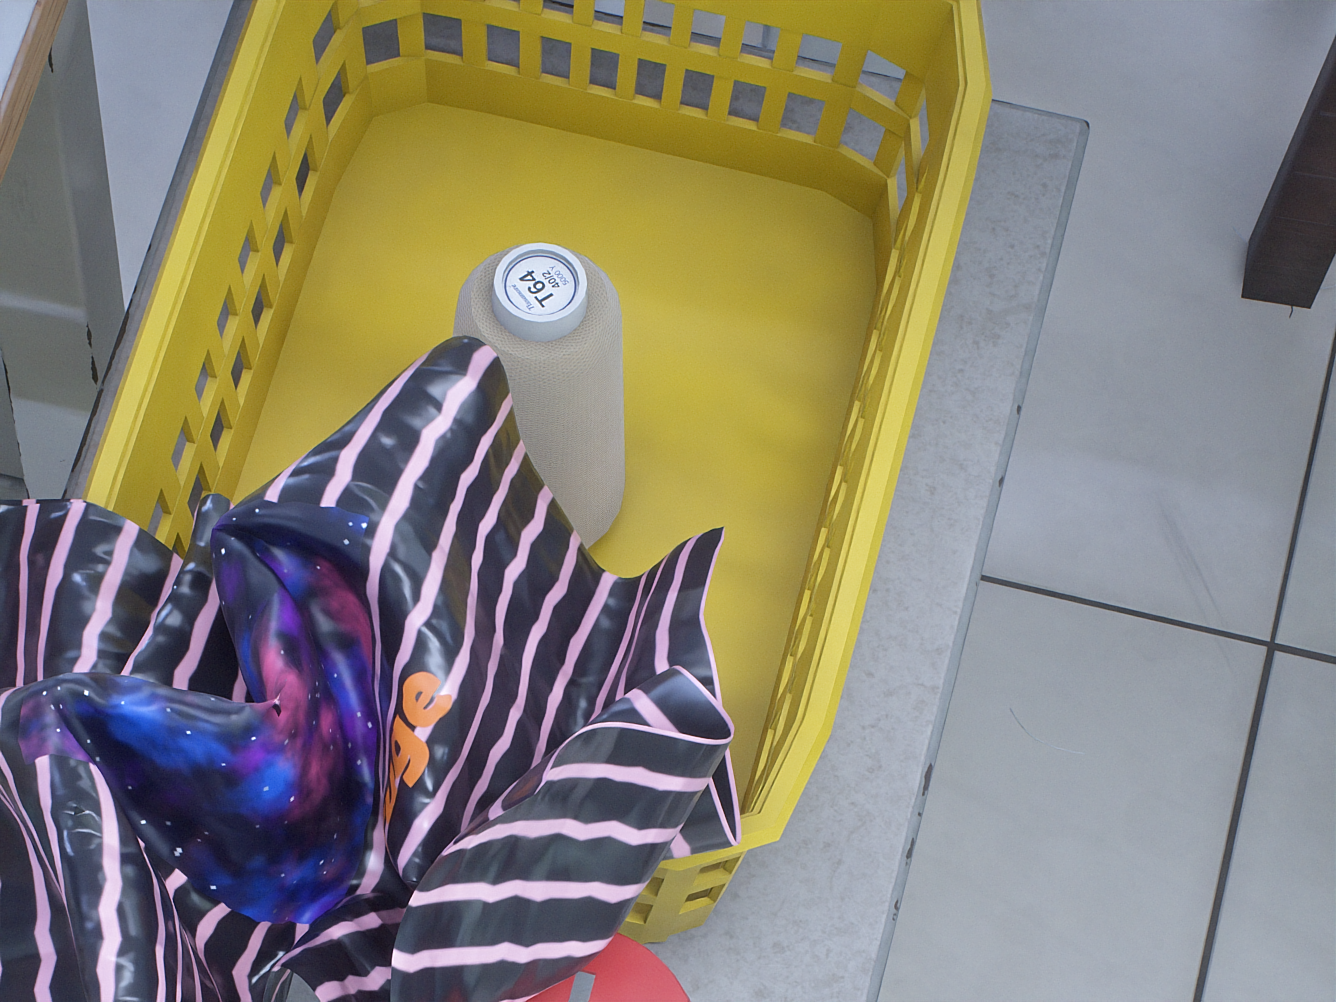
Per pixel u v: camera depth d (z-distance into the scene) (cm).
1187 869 180.7
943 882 180.2
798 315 118.9
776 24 115.2
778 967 110.9
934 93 113.5
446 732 96.5
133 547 104.7
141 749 95.7
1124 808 181.9
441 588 97.1
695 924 110.9
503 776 99.6
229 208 110.2
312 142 117.2
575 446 109.2
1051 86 197.4
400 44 119.5
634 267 119.4
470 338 100.4
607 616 104.7
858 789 113.1
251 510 98.1
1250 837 181.4
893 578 115.8
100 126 126.7
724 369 118.1
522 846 94.5
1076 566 186.8
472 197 120.3
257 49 110.7
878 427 106.4
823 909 111.6
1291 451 189.4
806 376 118.1
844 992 110.6
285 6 111.6
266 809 96.9
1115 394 190.5
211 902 98.9
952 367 118.6
